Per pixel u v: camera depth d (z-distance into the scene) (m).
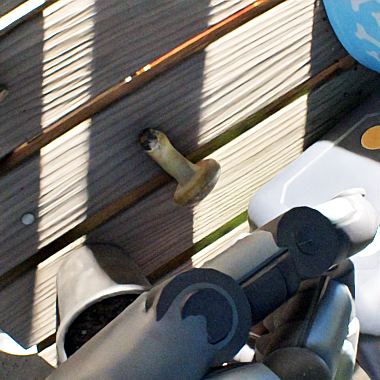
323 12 0.329
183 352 0.106
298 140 0.373
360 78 0.367
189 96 0.323
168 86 0.314
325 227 0.132
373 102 0.353
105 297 0.289
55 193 0.319
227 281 0.117
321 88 0.359
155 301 0.113
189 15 0.297
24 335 0.364
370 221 0.139
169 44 0.301
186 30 0.300
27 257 0.334
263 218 0.345
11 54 0.269
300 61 0.341
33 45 0.271
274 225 0.130
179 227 0.370
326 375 0.112
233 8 0.305
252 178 0.373
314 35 0.335
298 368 0.110
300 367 0.110
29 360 1.443
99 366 0.102
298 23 0.326
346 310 0.137
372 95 0.363
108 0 0.275
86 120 0.306
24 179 0.307
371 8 0.293
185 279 0.114
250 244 0.127
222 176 0.362
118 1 0.277
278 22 0.320
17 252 0.329
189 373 0.105
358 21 0.310
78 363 0.104
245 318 0.116
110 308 0.305
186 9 0.294
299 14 0.323
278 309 0.182
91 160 0.318
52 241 0.336
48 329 0.370
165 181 0.350
